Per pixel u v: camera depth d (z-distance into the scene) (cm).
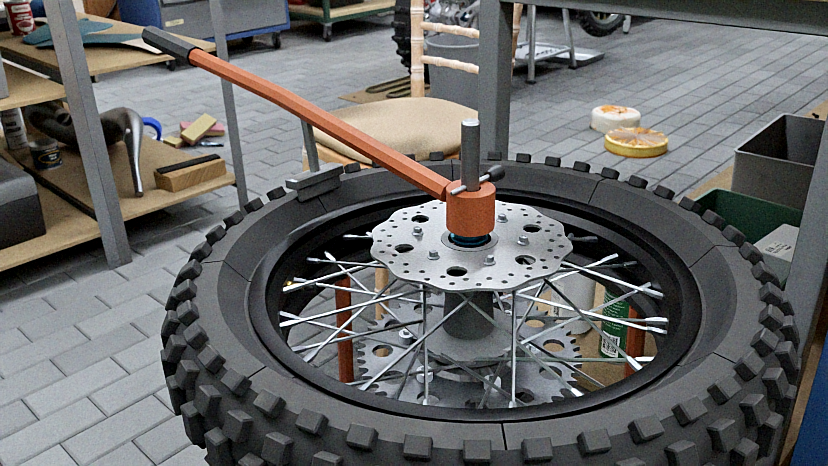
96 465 133.2
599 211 91.1
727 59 407.4
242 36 438.8
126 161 241.7
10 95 177.6
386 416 54.0
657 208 87.1
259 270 79.7
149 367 160.0
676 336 66.3
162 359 67.8
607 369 129.4
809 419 92.6
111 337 171.4
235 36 435.3
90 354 165.3
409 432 52.5
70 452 136.9
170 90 379.7
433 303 86.0
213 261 77.3
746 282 70.2
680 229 82.9
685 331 66.8
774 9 81.2
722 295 70.2
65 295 189.8
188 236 219.8
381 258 72.8
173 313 70.0
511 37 112.5
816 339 135.8
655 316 81.3
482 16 110.8
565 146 283.4
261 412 56.3
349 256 96.1
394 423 53.3
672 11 89.6
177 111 343.7
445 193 76.0
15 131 253.1
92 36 213.3
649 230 86.4
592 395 59.0
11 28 226.6
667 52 427.6
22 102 172.3
